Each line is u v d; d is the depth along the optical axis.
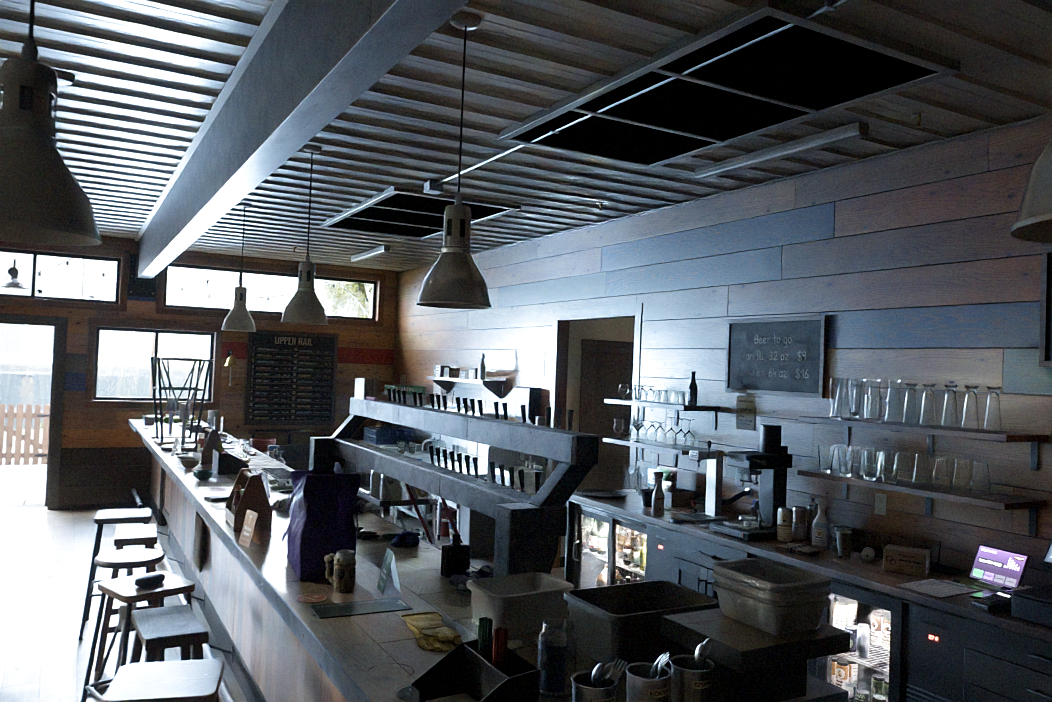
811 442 4.979
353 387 11.174
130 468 9.843
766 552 4.375
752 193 5.510
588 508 6.024
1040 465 3.804
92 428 9.647
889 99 3.741
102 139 5.230
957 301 4.198
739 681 1.946
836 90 3.550
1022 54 3.153
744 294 5.533
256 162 3.699
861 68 3.289
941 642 3.536
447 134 4.591
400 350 11.247
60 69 3.955
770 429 4.838
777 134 4.347
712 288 5.811
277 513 4.201
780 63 3.270
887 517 4.496
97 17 3.368
